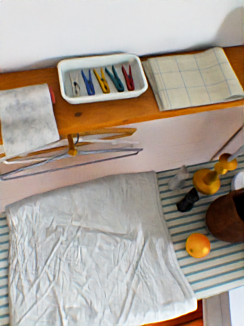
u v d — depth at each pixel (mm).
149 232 778
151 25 571
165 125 992
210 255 768
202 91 601
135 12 534
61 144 931
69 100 537
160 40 615
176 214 811
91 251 742
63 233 756
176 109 584
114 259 738
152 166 1350
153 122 950
